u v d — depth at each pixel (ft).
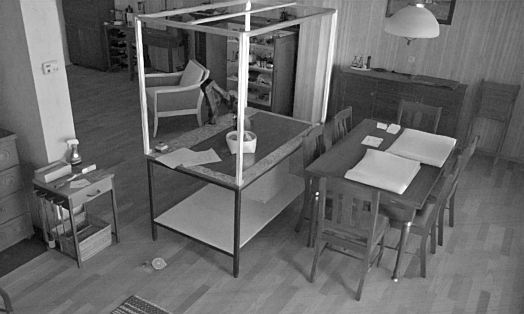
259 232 13.559
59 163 11.900
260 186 13.404
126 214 14.128
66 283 11.291
